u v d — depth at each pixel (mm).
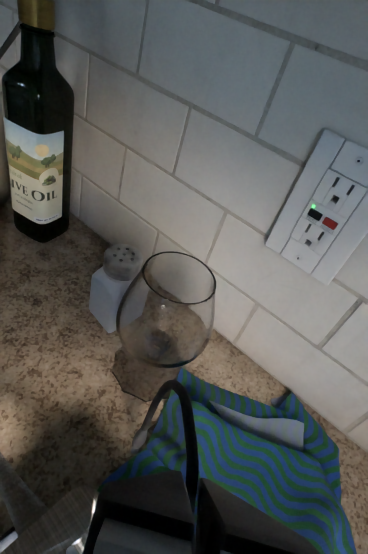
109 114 393
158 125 356
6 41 357
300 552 84
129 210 441
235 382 380
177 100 331
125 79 359
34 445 281
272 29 255
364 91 234
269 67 265
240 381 383
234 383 379
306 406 381
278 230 311
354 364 322
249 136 300
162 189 388
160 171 379
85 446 291
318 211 280
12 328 356
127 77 356
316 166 268
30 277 414
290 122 272
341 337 320
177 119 338
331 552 249
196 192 361
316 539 253
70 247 473
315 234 289
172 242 414
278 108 274
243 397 366
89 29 363
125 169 413
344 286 300
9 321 361
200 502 129
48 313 382
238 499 119
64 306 396
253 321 381
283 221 304
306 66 249
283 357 374
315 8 233
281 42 254
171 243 414
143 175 398
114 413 319
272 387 388
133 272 342
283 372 383
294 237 303
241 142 305
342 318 313
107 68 368
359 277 287
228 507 105
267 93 274
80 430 299
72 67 401
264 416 353
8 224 475
